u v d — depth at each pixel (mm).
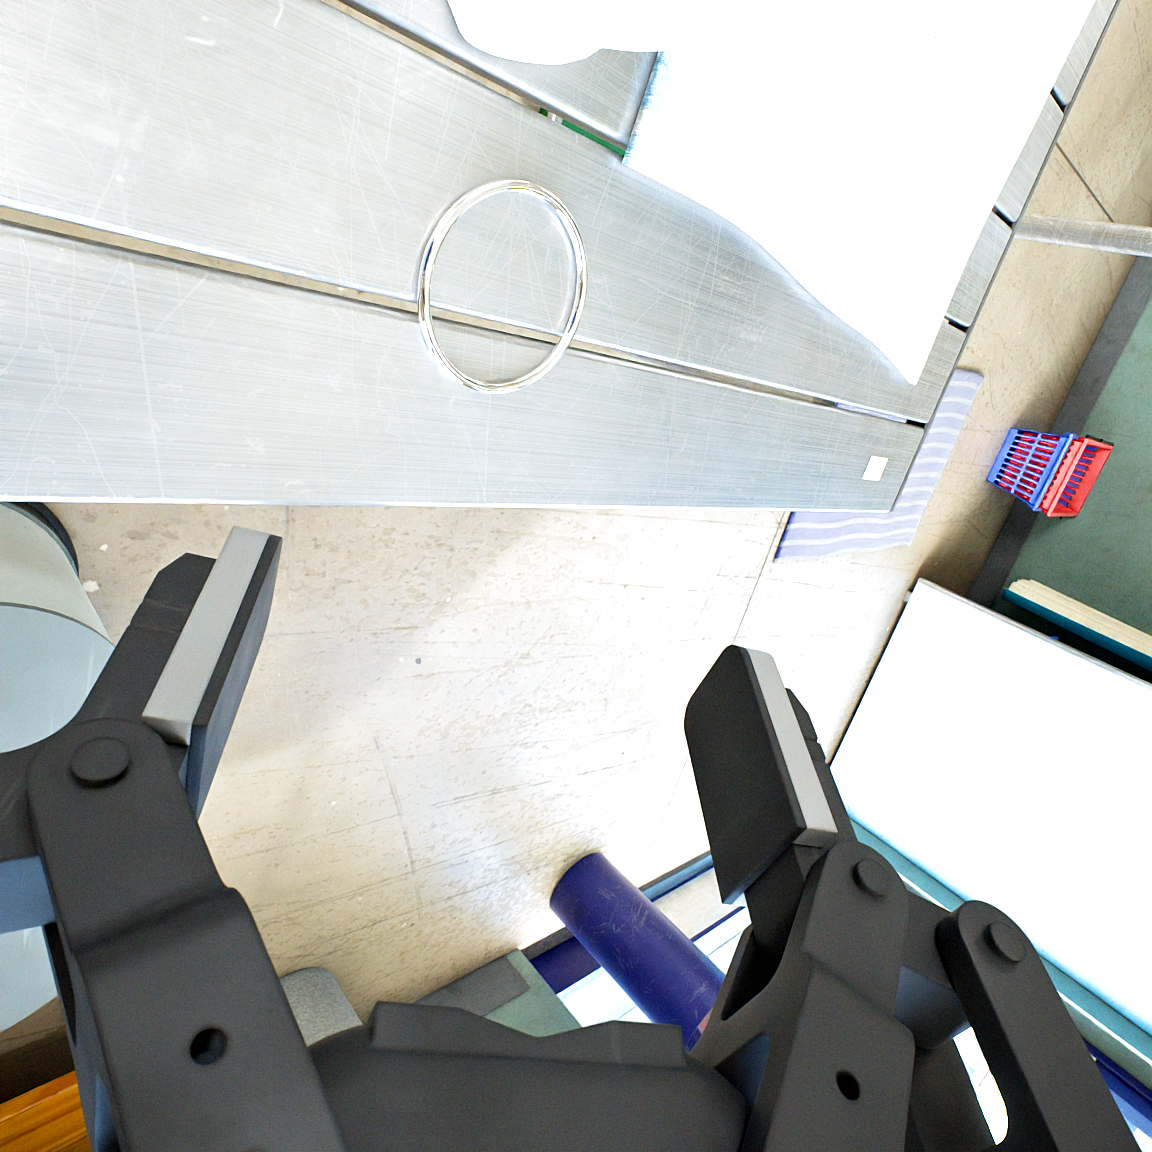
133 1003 56
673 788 2200
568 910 1936
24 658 586
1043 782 2530
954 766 2731
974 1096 102
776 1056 74
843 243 366
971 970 94
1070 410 3120
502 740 1549
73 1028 73
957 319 500
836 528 2160
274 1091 55
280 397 221
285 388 220
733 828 117
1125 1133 84
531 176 244
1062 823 2495
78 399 187
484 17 203
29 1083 1134
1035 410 2939
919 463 2373
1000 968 95
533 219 251
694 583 1785
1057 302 2594
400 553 1170
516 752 1600
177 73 173
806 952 86
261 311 207
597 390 305
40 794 70
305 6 183
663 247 296
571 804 1848
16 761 76
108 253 179
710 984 1726
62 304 177
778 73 290
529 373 275
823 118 319
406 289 232
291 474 233
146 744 77
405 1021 68
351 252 216
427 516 1174
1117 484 3020
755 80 283
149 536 906
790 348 383
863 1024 76
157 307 190
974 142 409
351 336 227
